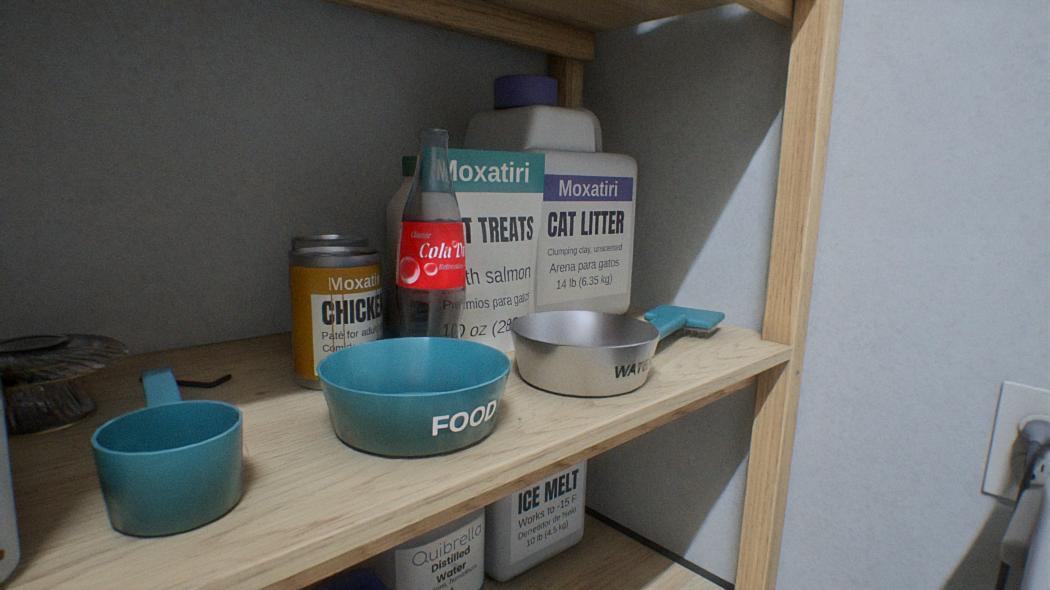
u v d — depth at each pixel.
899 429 0.623
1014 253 0.536
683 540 0.844
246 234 0.616
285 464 0.352
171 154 0.557
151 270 0.561
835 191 0.645
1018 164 0.527
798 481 0.711
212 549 0.269
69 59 0.494
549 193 0.644
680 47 0.763
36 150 0.488
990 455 0.562
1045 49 0.504
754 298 0.727
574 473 0.832
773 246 0.649
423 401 0.345
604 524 0.929
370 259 0.476
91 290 0.530
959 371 0.578
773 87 0.681
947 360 0.584
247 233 0.616
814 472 0.695
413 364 0.467
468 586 0.696
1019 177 0.527
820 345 0.675
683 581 0.797
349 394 0.350
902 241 0.602
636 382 0.485
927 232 0.585
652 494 0.877
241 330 0.627
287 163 0.634
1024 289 0.533
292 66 0.621
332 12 0.641
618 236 0.726
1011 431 0.548
